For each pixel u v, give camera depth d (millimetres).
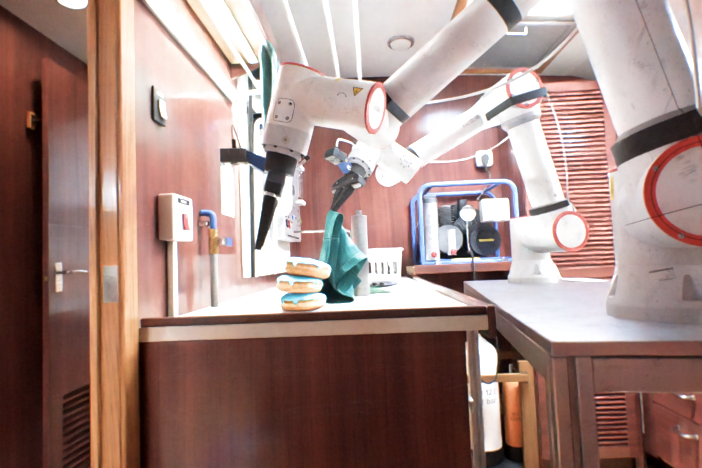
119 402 698
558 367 474
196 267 1040
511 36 2003
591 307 746
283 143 710
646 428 2004
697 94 454
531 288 1192
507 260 2017
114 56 729
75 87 1908
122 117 730
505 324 776
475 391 1603
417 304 955
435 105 2464
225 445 750
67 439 1767
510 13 700
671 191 465
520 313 709
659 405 1902
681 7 1740
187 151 1017
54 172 1756
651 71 488
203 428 753
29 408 1706
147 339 765
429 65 733
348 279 1126
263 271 1622
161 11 888
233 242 1331
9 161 1662
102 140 722
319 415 746
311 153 2477
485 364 2095
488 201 2060
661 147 476
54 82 1779
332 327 754
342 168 1182
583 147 2074
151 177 841
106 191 717
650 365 461
